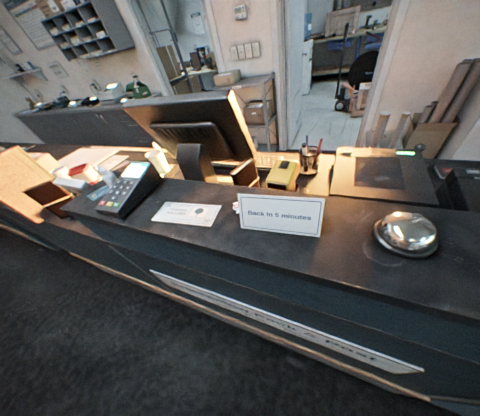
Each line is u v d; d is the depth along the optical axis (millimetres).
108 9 2113
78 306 1564
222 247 370
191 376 1121
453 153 1709
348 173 489
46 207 792
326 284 308
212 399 1036
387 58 1713
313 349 840
